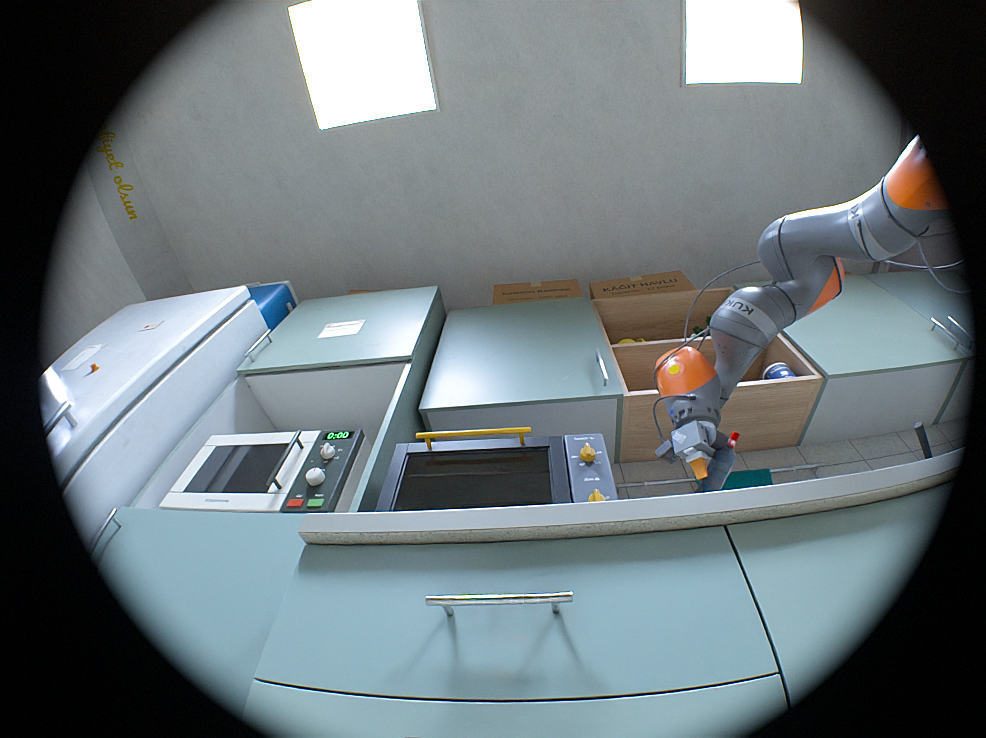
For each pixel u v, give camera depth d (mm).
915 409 1182
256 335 1435
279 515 765
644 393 1156
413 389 1212
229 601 613
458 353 1420
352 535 553
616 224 2099
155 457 958
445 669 413
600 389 1164
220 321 1258
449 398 1211
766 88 1687
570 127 1836
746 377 1462
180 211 2065
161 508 854
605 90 1738
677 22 1557
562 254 2200
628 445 1275
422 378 1313
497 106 1789
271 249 2203
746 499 520
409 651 433
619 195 2012
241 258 2234
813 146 1820
